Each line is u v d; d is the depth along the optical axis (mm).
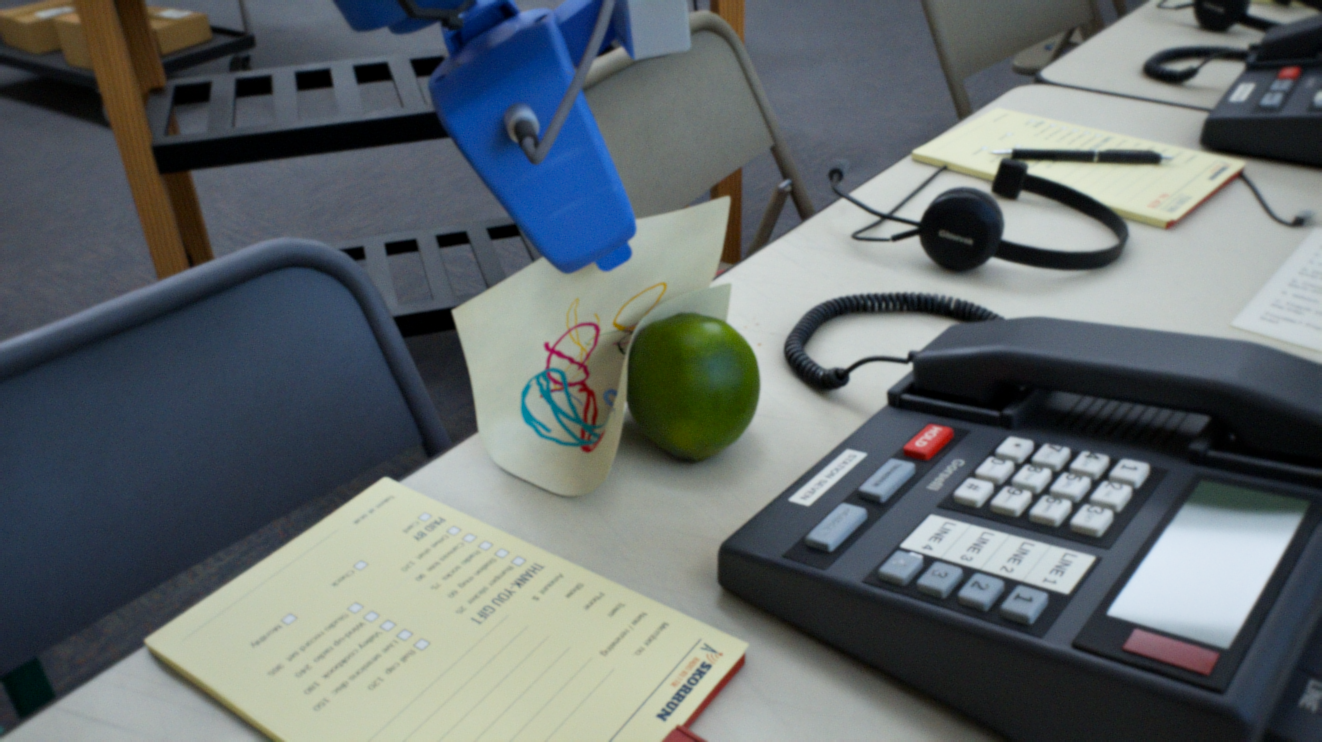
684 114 1291
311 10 4475
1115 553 433
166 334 772
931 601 426
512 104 399
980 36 1652
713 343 557
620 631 477
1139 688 373
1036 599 410
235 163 1721
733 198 1995
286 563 521
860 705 449
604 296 556
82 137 3278
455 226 2239
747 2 4360
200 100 1988
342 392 842
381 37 4100
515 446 596
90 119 3415
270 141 1719
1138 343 504
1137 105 1036
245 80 1958
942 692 436
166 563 762
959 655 421
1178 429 505
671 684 451
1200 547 423
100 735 448
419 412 869
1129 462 479
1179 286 737
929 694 441
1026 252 746
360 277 845
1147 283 742
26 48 3518
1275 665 371
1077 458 490
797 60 3695
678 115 1282
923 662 435
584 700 445
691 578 515
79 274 2503
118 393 750
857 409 627
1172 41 1204
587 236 419
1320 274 743
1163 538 432
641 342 570
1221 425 487
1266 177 885
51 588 712
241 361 802
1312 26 975
